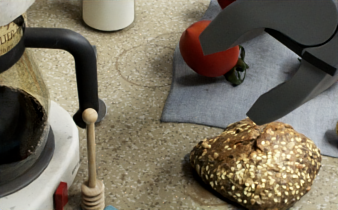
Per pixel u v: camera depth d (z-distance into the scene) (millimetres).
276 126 711
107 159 726
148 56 858
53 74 824
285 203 672
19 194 631
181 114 780
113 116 775
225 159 689
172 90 810
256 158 680
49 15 912
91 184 656
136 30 896
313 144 713
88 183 664
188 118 776
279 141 693
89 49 602
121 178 707
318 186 712
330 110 797
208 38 589
